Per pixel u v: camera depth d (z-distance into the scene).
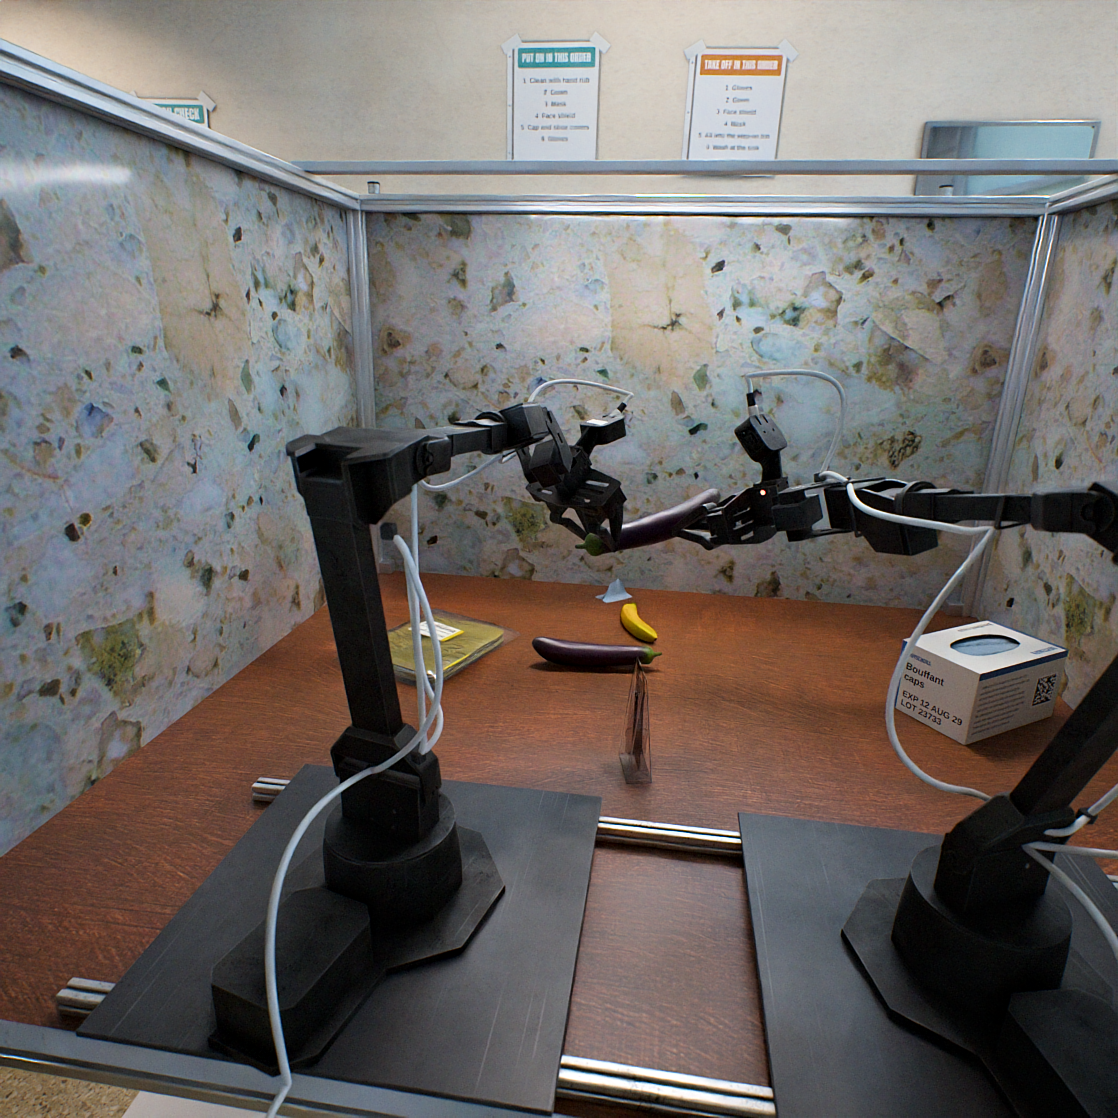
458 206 1.464
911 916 0.641
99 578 0.907
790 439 1.534
